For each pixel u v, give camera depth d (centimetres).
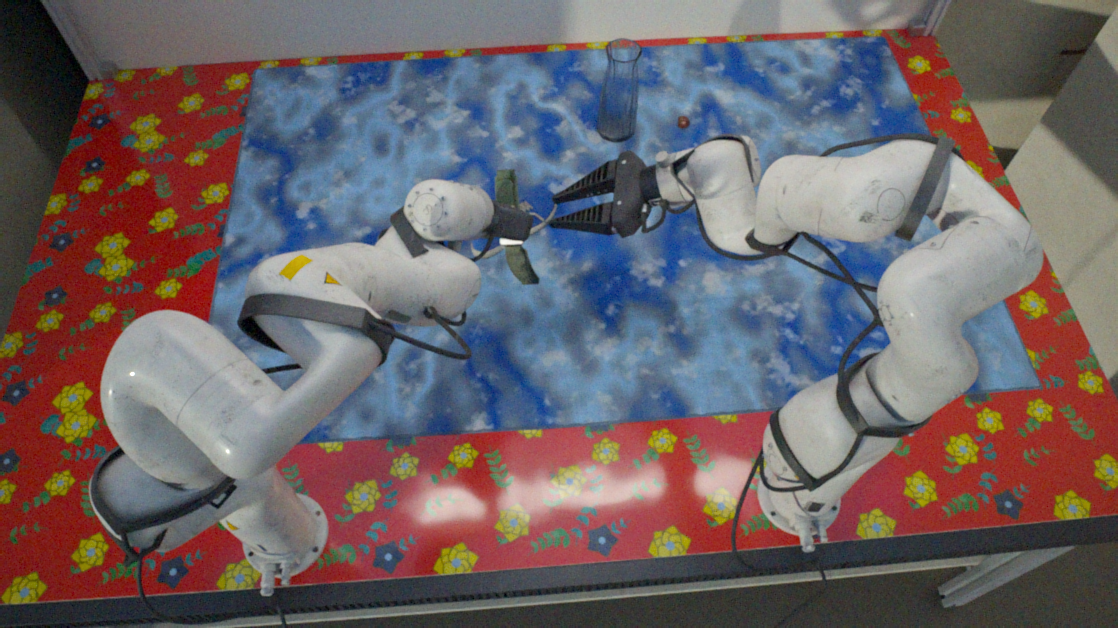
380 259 85.8
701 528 120.2
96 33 165.6
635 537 119.5
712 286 143.4
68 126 232.1
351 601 114.6
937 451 126.8
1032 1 200.8
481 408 130.6
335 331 72.0
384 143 161.9
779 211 87.5
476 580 116.3
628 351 136.2
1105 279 200.6
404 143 161.9
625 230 114.2
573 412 130.2
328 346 71.7
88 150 161.2
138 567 99.0
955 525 120.4
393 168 158.4
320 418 72.9
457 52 176.9
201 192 155.2
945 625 183.3
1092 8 204.1
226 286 143.2
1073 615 184.2
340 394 72.9
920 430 128.8
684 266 145.8
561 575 116.7
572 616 184.5
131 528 79.1
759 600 186.5
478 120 165.4
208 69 174.1
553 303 141.4
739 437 128.1
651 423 129.4
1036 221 226.3
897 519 120.9
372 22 169.7
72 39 163.6
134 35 167.0
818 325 139.2
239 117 166.1
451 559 117.6
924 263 72.3
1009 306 141.6
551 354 136.0
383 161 159.3
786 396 131.9
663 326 139.0
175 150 161.2
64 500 122.0
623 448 127.1
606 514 121.3
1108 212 197.8
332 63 175.0
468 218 99.6
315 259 76.3
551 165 158.9
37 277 144.4
